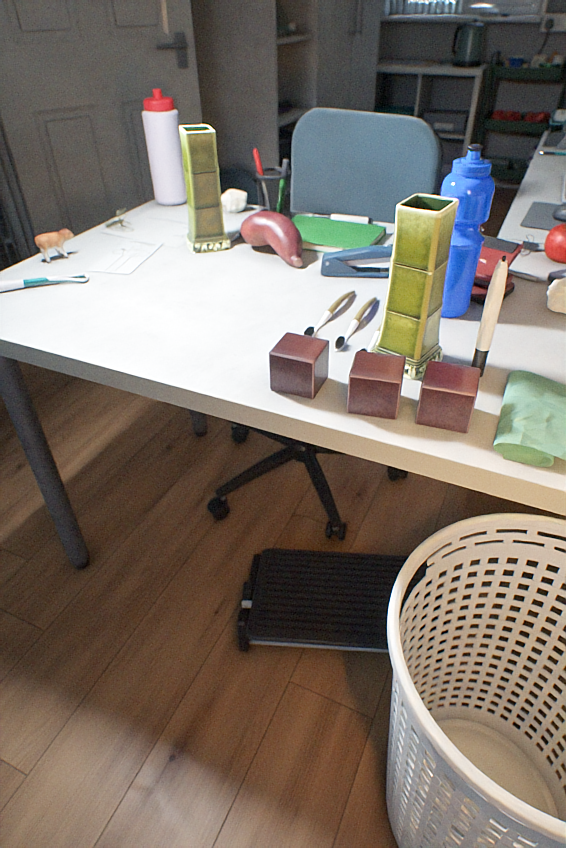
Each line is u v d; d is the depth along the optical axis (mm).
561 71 3187
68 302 952
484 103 3464
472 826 618
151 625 1276
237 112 2388
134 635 1257
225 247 1133
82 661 1209
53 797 1006
